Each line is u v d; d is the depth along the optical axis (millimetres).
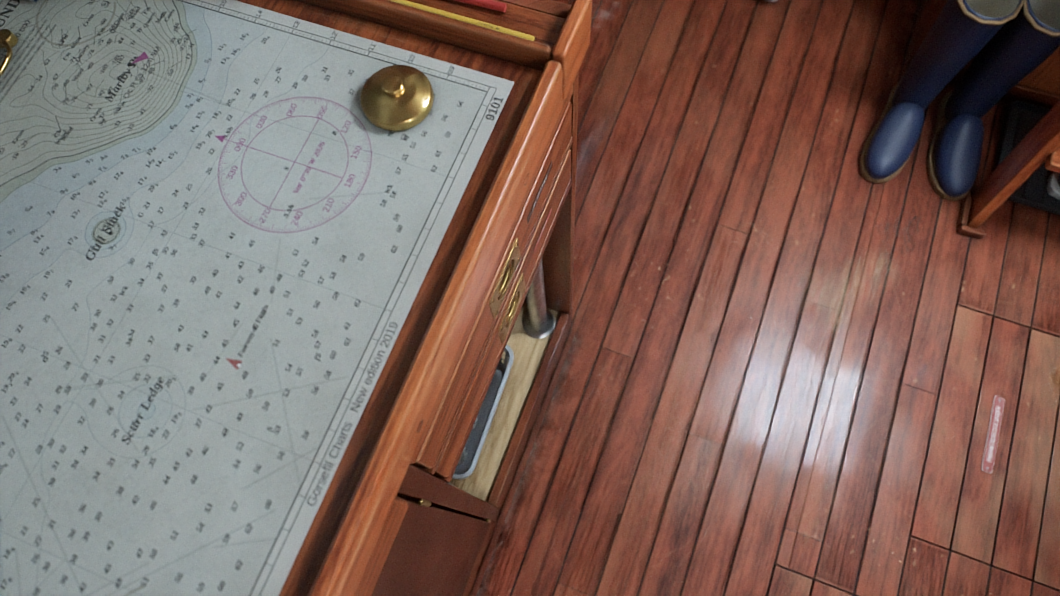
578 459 1366
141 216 536
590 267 1497
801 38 1664
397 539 592
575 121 731
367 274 512
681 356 1424
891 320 1429
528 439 1374
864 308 1440
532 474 1361
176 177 546
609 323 1456
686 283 1475
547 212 752
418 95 544
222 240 526
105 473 473
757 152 1569
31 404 491
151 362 497
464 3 590
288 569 447
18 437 484
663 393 1401
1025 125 1557
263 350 496
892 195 1520
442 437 627
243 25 592
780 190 1536
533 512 1338
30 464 477
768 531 1308
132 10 603
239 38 588
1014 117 1565
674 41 1678
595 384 1413
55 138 564
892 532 1297
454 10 588
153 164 551
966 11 1247
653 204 1540
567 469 1361
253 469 469
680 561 1298
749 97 1617
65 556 456
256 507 461
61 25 601
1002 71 1348
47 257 529
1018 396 1369
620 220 1530
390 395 482
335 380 487
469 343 606
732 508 1324
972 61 1528
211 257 522
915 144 1502
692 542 1307
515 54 563
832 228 1501
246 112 563
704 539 1308
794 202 1526
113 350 502
